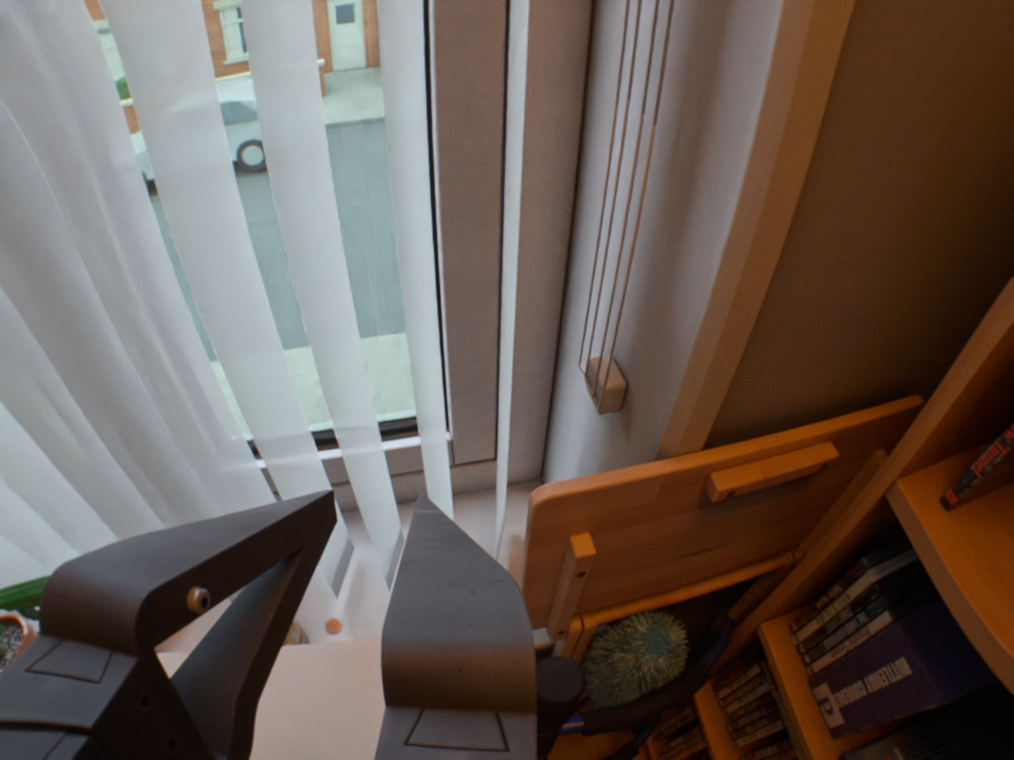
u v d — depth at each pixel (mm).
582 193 570
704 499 532
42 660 61
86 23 288
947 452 400
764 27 247
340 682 394
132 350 406
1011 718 478
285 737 357
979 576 330
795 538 712
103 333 445
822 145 305
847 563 549
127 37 253
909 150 319
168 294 445
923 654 399
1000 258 434
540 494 460
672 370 438
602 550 555
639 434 522
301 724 366
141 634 66
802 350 451
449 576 87
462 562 93
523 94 409
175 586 75
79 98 296
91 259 341
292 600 117
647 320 470
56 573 68
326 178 421
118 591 67
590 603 665
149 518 631
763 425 522
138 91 274
